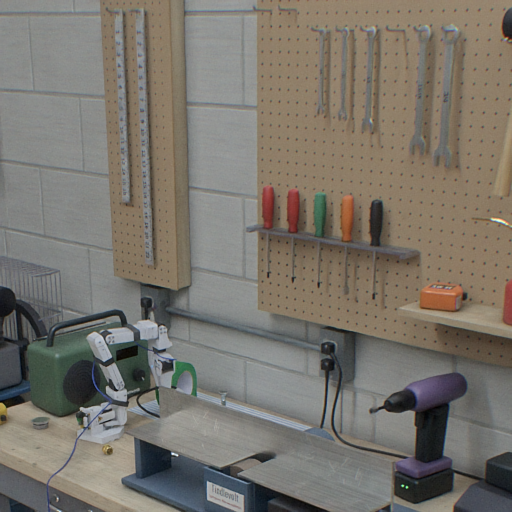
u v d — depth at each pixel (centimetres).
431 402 235.0
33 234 352.4
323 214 253.8
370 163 244.9
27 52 330.7
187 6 280.3
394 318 250.9
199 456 237.2
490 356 235.5
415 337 248.1
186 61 285.2
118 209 309.9
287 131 259.4
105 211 323.6
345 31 238.0
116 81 297.1
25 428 291.3
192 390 299.1
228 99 278.2
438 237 237.2
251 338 293.7
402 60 232.8
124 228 310.1
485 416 247.4
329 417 280.9
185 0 280.2
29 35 328.4
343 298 260.0
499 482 231.1
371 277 252.6
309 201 259.9
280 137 261.4
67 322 297.6
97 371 299.2
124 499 249.4
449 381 237.7
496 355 234.4
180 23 281.4
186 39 283.3
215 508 234.4
